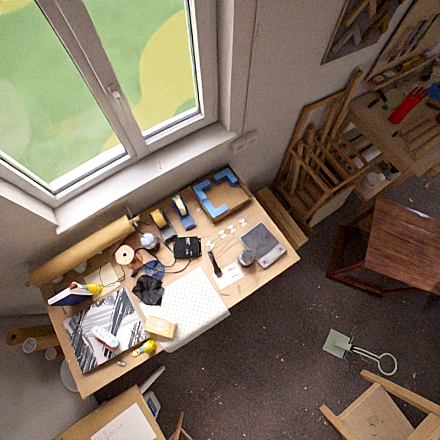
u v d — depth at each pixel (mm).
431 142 1617
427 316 2036
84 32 580
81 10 542
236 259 1323
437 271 1506
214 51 888
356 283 2046
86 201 1102
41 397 1359
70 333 1122
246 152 1558
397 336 1975
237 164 1630
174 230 1348
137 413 1149
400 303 2079
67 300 1076
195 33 769
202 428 1712
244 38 794
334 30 993
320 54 1096
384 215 1647
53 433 1305
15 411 1192
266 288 2123
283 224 1847
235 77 939
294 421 1739
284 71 1069
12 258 1030
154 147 1143
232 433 1703
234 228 1385
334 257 2175
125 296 1200
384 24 1107
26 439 1171
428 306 2069
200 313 1217
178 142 1228
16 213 840
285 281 2147
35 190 930
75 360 1112
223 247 1343
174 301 1236
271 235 1342
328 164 2597
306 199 2372
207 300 1243
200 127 1249
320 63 1160
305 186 2383
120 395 1178
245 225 1393
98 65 670
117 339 1093
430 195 2498
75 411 1522
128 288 1253
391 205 1677
